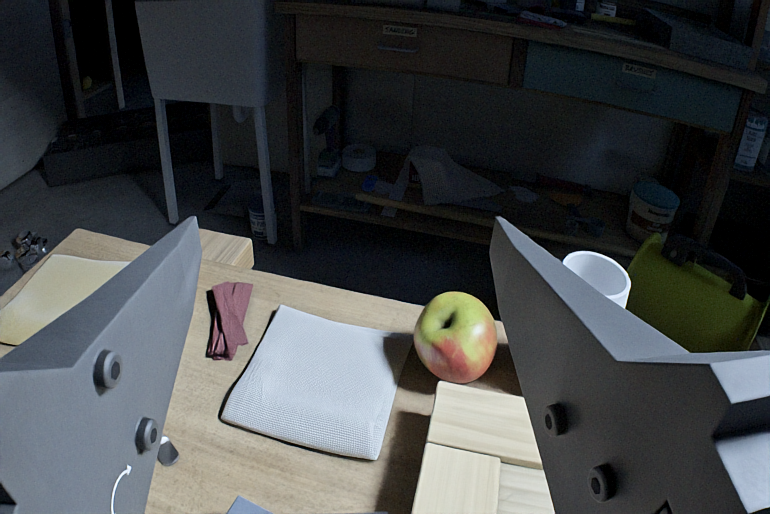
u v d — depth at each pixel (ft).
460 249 6.718
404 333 1.623
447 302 1.414
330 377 1.430
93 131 8.323
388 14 4.724
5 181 7.457
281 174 8.200
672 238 4.284
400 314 1.696
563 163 6.993
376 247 6.649
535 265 0.346
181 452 1.203
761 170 5.454
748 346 3.553
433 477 1.068
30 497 0.186
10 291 1.627
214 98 5.648
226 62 5.373
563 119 6.701
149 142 7.977
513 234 0.389
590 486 0.267
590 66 4.589
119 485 0.271
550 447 0.332
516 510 1.028
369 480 1.191
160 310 0.326
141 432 0.293
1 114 7.128
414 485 1.186
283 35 5.705
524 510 1.028
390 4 4.790
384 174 6.720
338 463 1.225
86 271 1.734
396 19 4.730
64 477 0.216
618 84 4.515
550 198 6.648
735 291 3.902
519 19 4.534
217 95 5.618
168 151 6.302
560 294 0.313
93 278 1.707
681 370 0.204
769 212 6.445
